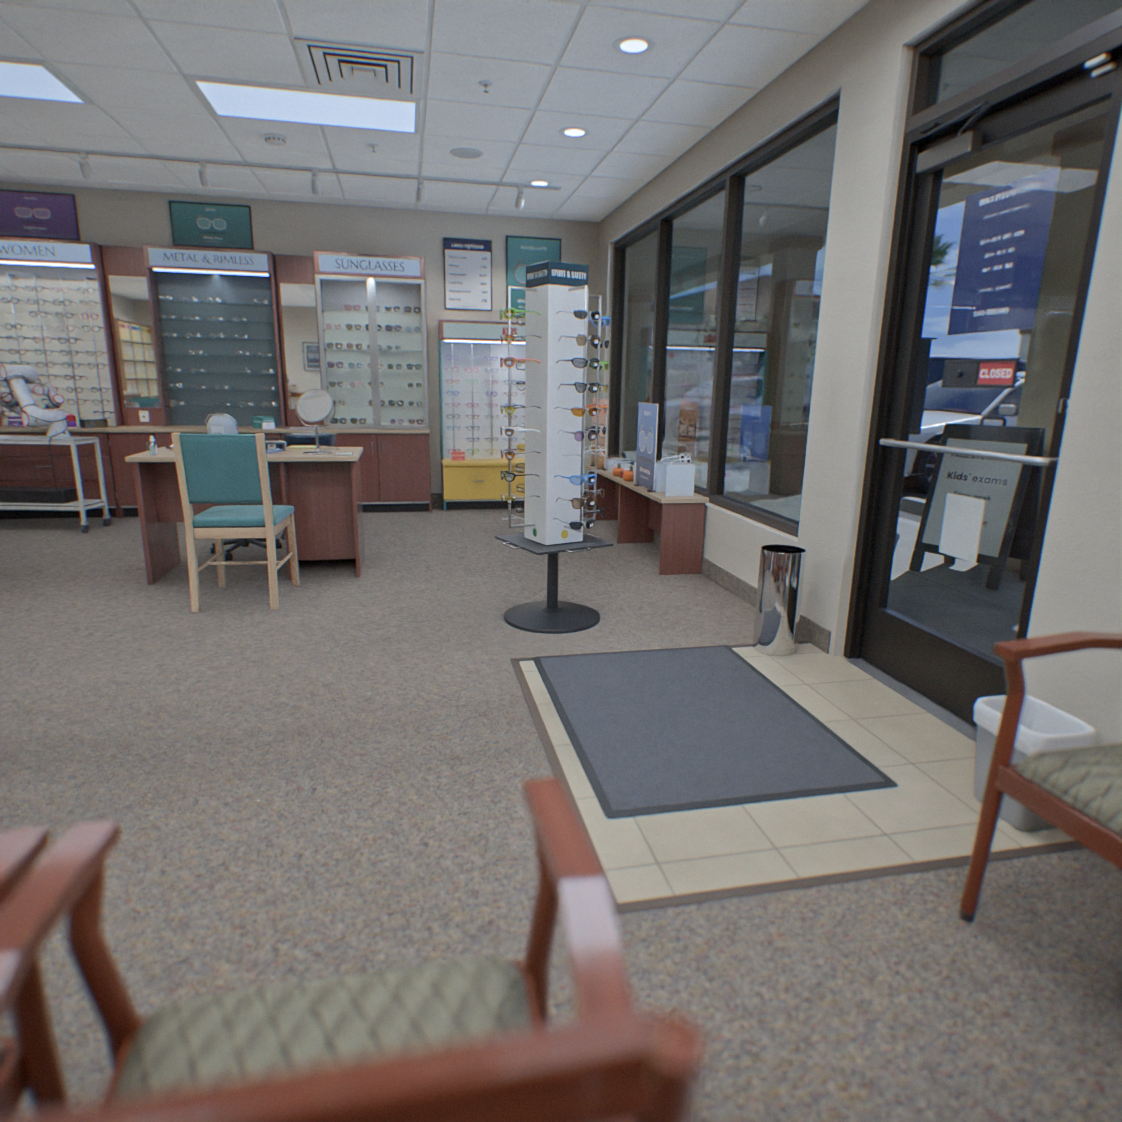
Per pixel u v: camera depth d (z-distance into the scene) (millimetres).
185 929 1608
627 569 4829
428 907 1689
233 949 1554
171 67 3643
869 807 2128
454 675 3029
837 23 3079
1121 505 1955
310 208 6397
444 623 3679
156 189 6024
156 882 1755
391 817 2035
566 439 3489
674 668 3132
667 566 4696
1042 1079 1295
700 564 4743
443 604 3993
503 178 5506
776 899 1738
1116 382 1958
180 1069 782
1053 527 2164
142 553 5013
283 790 2158
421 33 3238
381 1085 363
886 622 3099
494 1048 383
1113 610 1988
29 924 694
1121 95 2020
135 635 3425
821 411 3350
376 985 898
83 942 825
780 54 3375
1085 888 1797
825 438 3326
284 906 1684
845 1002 1449
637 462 5111
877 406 3031
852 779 2267
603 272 6872
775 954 1569
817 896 1751
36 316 5992
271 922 1633
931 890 1779
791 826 2029
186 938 1582
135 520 6155
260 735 2488
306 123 4378
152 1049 812
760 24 3100
